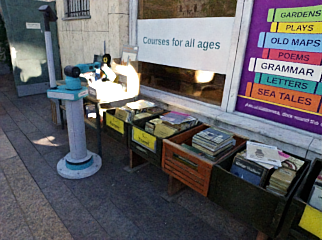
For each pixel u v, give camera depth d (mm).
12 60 4449
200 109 2562
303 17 1820
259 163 1337
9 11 4176
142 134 1821
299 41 1879
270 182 1286
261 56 2146
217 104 2686
